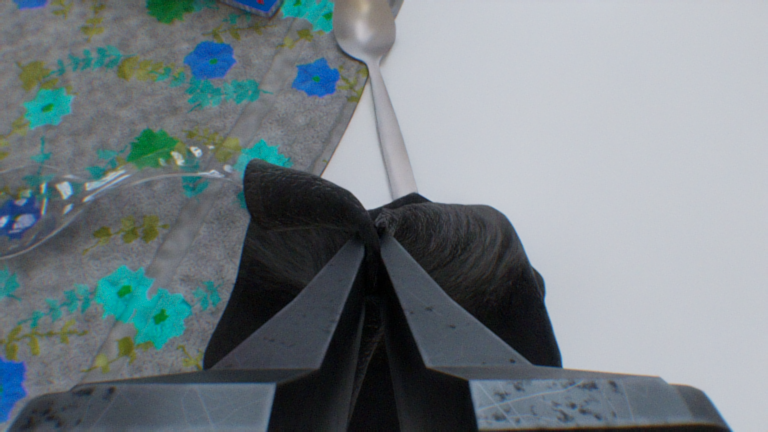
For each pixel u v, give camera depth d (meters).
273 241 0.201
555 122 0.310
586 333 0.255
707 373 0.247
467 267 0.196
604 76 0.326
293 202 0.122
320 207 0.120
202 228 0.272
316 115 0.304
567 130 0.307
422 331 0.081
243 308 0.250
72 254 0.265
